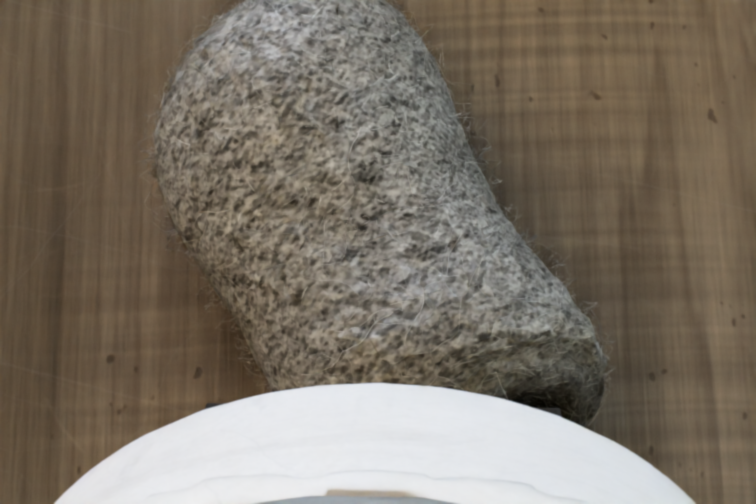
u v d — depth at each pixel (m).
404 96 0.226
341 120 0.219
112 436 0.258
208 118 0.222
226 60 0.221
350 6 0.228
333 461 0.110
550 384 0.224
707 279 0.273
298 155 0.217
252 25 0.222
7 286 0.263
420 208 0.219
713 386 0.268
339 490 0.077
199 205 0.226
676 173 0.278
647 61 0.284
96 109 0.273
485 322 0.213
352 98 0.220
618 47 0.284
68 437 0.257
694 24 0.287
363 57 0.224
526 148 0.277
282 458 0.111
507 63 0.282
